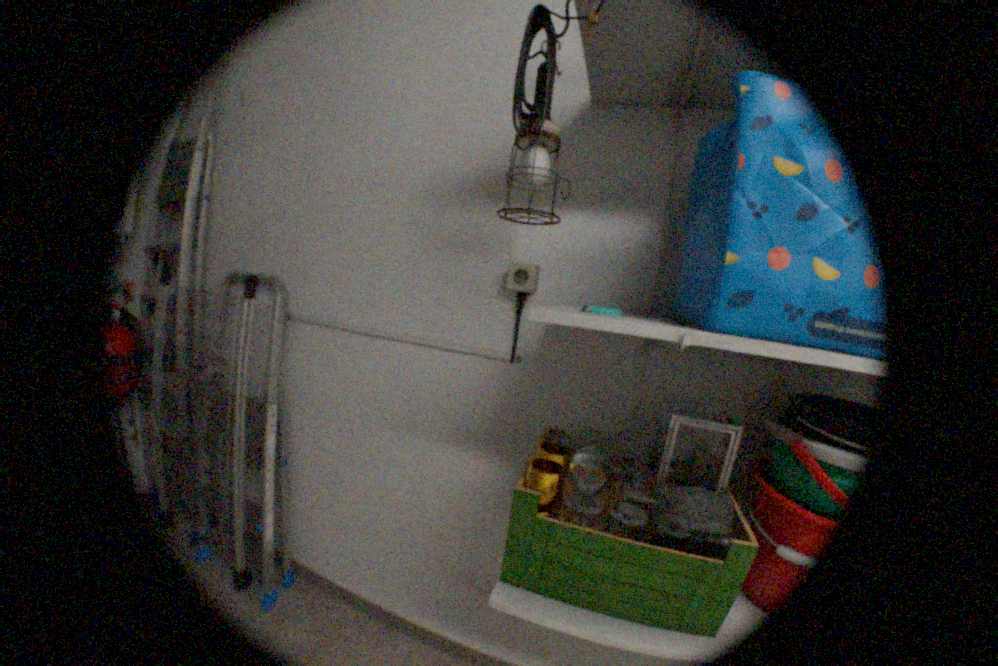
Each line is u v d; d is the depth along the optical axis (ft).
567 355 2.858
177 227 4.582
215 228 4.232
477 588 3.383
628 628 1.670
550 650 3.181
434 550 3.509
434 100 3.030
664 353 2.610
